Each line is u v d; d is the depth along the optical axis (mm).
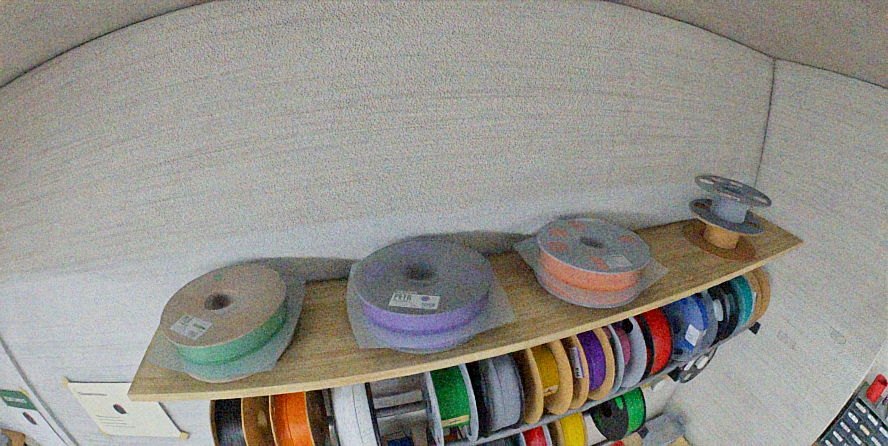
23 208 387
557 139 640
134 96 410
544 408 847
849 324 558
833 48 335
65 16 206
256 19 427
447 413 602
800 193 718
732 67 677
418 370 456
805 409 674
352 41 482
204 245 547
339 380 430
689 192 801
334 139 539
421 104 552
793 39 410
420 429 901
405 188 606
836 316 605
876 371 734
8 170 346
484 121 591
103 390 587
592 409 959
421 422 888
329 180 565
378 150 566
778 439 757
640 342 677
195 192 507
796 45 445
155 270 535
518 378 608
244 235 562
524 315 535
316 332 506
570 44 566
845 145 540
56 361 525
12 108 310
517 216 688
